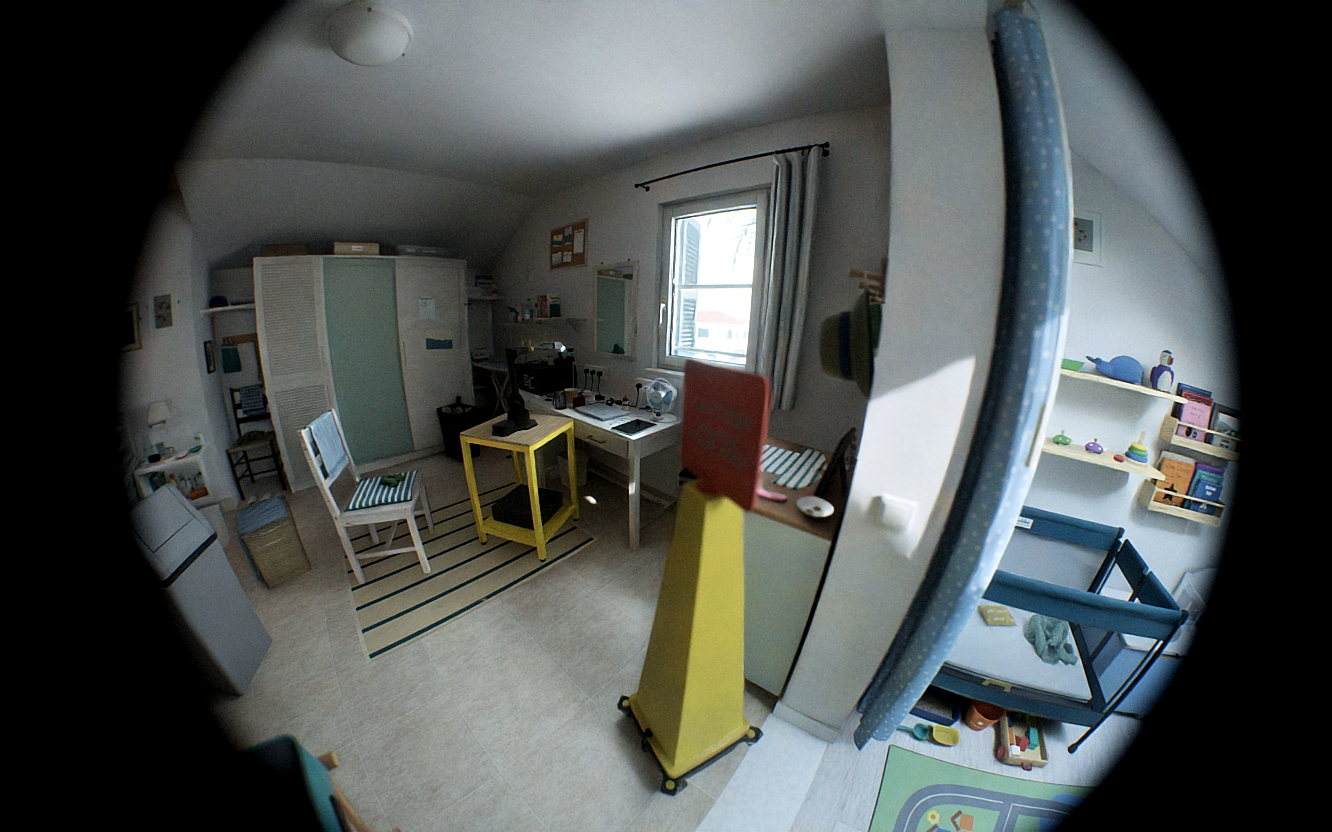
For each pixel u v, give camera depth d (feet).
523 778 2.312
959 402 1.875
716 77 3.757
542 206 9.104
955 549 1.969
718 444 2.105
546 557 5.870
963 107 1.423
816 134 4.449
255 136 2.635
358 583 4.301
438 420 9.683
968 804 1.653
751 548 3.204
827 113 4.250
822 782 2.371
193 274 3.455
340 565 4.561
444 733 2.554
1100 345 2.686
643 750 2.700
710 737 2.540
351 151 4.426
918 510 2.133
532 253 9.785
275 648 2.566
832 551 3.218
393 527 5.151
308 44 1.626
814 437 5.504
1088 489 2.953
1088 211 2.405
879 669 2.799
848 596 2.558
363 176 5.396
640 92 4.183
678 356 7.266
